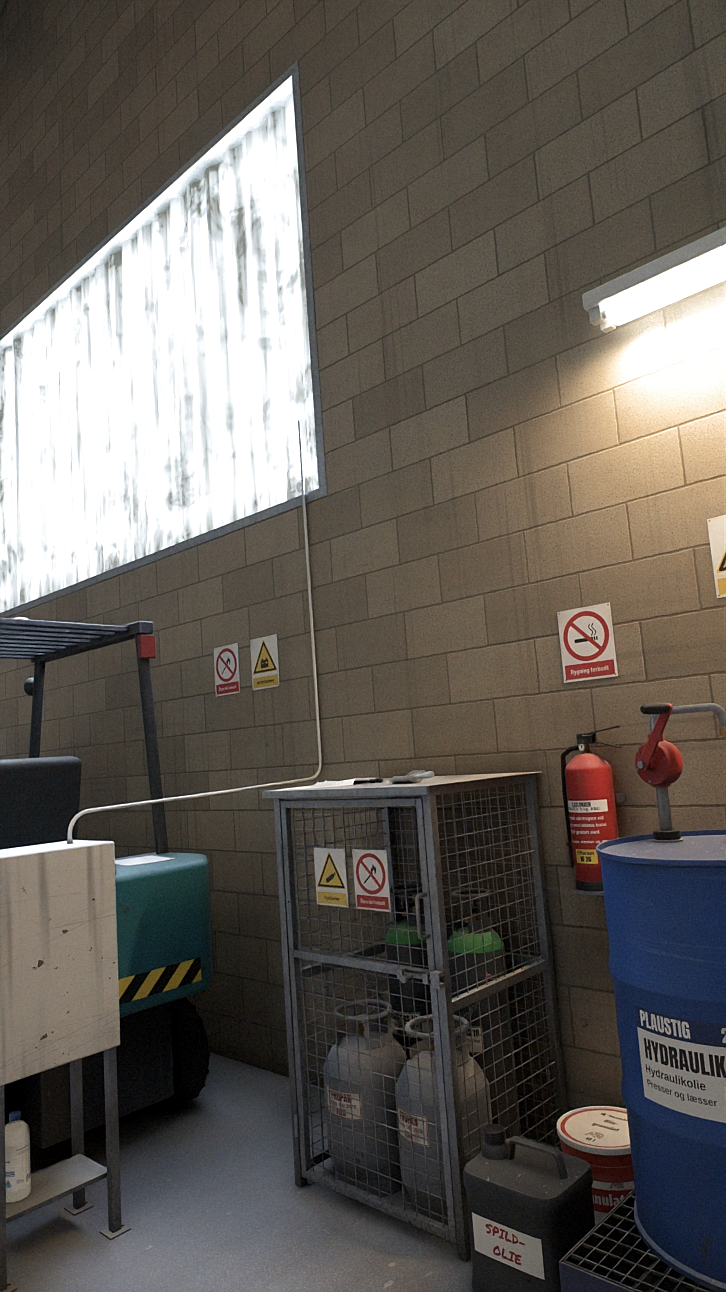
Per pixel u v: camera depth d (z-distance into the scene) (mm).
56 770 3611
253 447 4267
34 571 5917
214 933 4154
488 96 3210
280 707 3887
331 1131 2697
